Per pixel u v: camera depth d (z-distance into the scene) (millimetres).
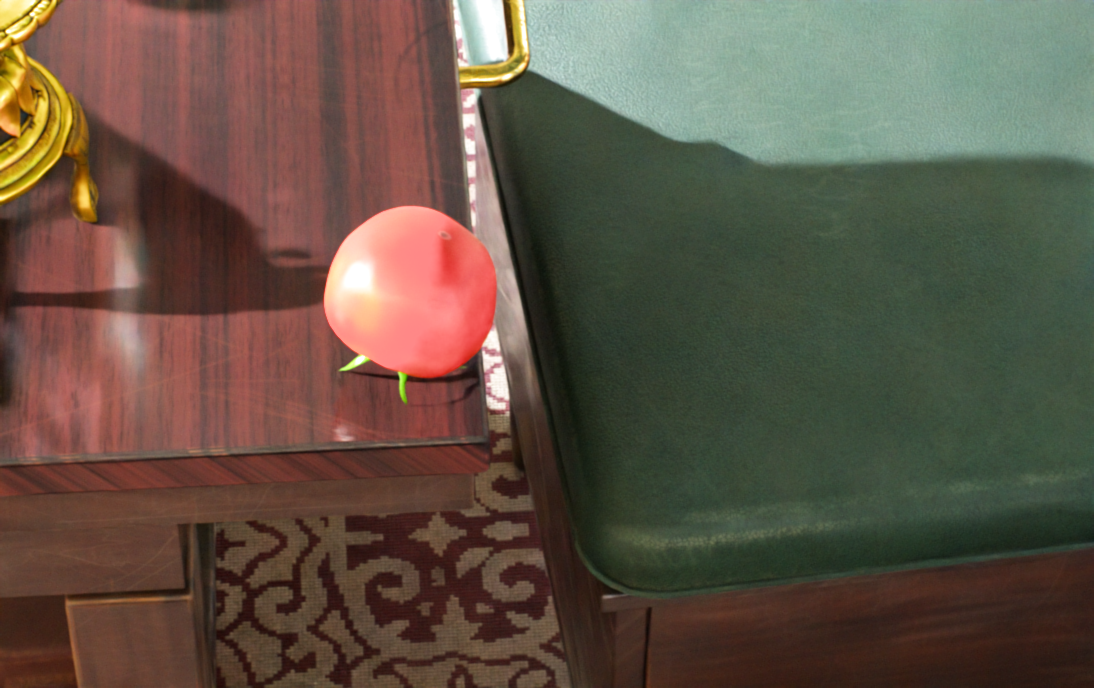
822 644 1469
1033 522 1410
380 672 1846
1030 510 1406
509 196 1551
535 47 1596
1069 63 1586
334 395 1184
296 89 1302
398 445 1169
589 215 1511
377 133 1284
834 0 1614
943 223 1502
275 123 1287
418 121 1289
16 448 1164
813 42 1592
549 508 1633
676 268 1483
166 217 1249
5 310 1213
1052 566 1454
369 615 1875
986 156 1535
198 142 1279
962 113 1556
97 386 1186
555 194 1523
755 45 1590
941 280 1476
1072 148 1541
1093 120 1556
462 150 1278
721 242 1494
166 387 1186
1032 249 1491
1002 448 1412
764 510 1389
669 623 1439
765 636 1457
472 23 1636
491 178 1734
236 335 1205
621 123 1553
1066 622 1487
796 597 1440
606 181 1526
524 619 1874
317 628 1868
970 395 1430
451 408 1180
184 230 1244
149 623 1289
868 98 1563
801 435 1414
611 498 1394
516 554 1908
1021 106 1561
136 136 1281
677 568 1393
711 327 1456
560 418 1447
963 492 1399
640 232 1501
